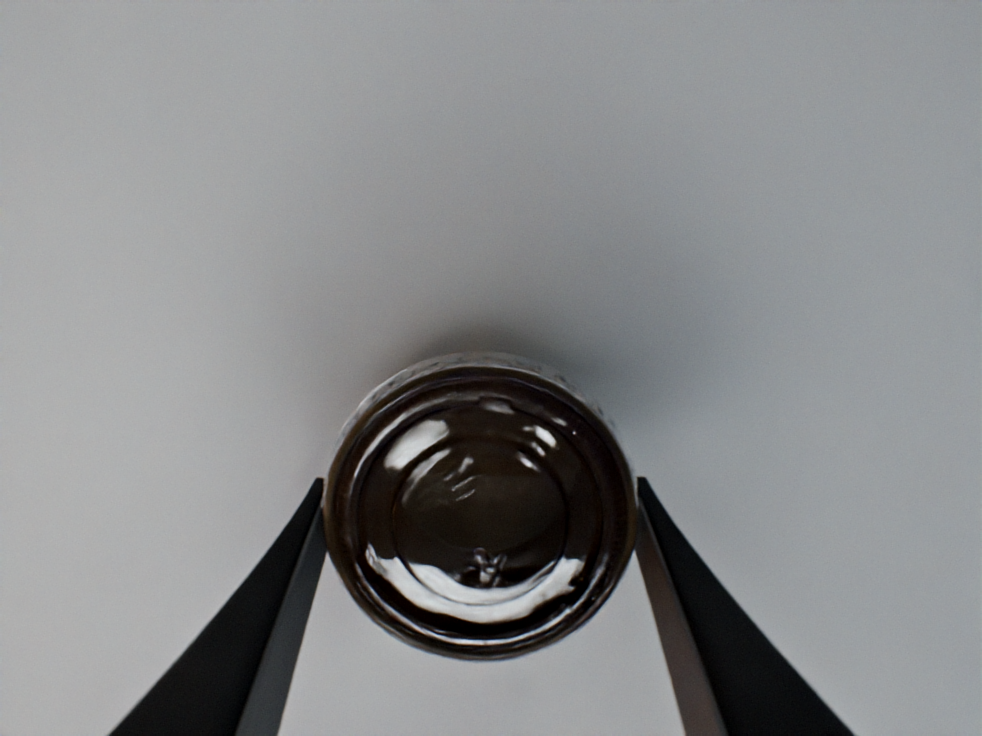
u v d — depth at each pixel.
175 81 0.206
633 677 0.232
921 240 0.209
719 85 0.204
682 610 0.137
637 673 0.232
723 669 0.120
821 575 0.226
